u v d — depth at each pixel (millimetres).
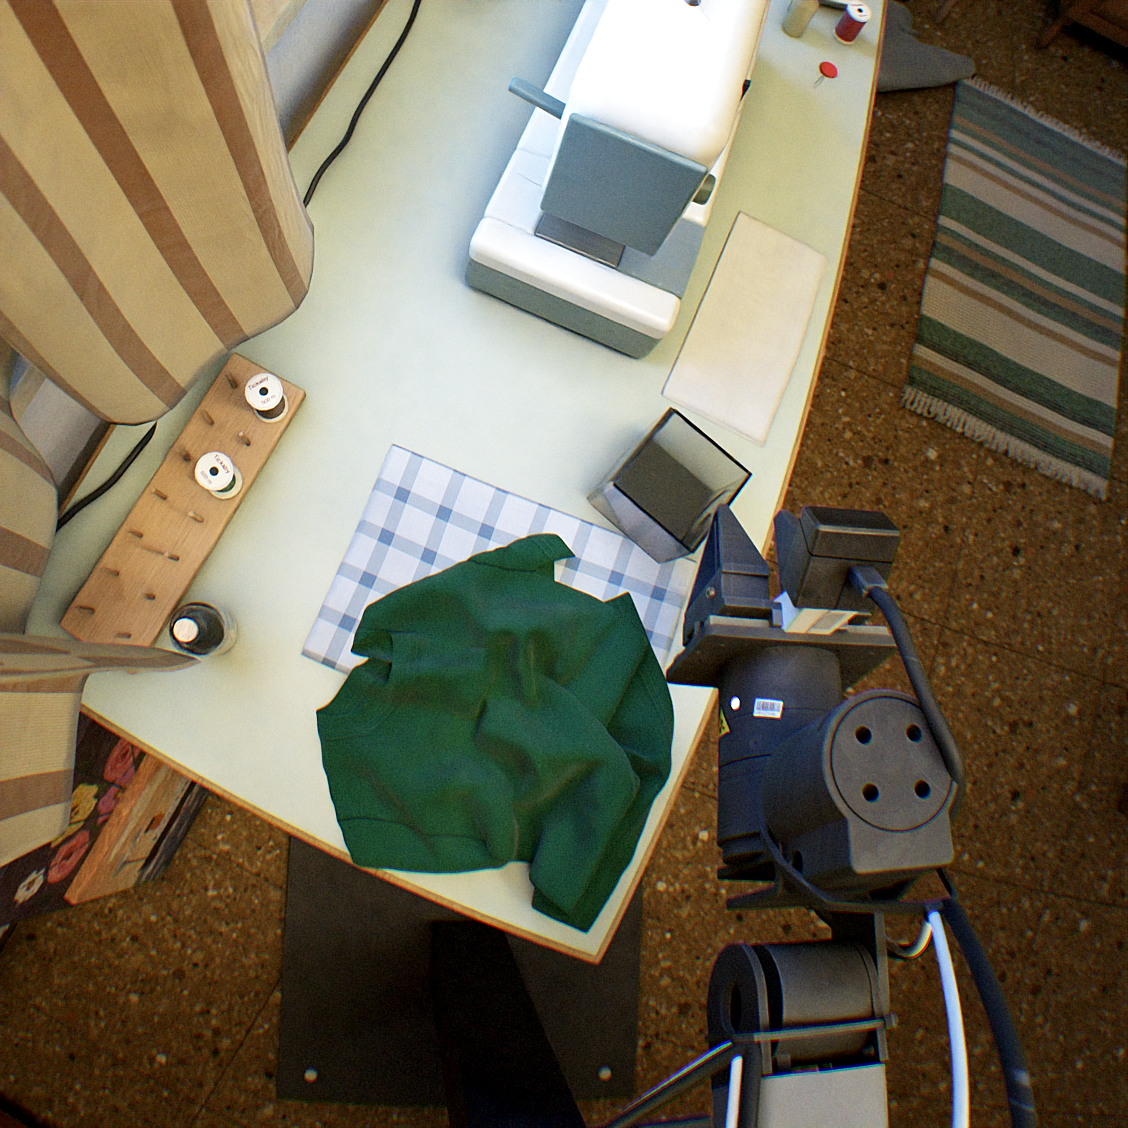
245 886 1016
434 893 480
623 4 511
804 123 812
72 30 236
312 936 967
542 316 695
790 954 240
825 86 837
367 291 723
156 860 982
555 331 703
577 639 557
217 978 934
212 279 388
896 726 250
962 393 1395
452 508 627
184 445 640
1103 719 1054
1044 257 1540
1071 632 1148
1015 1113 98
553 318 687
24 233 243
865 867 210
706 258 737
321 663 567
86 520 619
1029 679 1115
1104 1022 748
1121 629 1136
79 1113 792
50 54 241
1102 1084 680
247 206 345
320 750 533
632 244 555
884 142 1697
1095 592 1179
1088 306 1476
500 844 477
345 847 496
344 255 741
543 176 680
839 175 780
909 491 1313
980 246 1558
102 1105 804
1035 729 1067
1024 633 1159
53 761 324
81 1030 872
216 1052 868
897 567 1245
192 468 630
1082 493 1280
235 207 342
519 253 645
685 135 468
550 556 594
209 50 263
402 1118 812
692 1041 859
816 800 240
